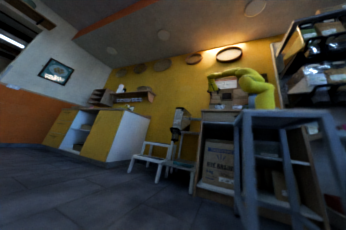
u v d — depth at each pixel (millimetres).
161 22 1771
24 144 1833
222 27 1733
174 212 641
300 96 1010
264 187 1006
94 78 2795
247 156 485
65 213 533
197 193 879
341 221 640
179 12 1603
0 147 1627
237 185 721
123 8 1923
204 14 1590
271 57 1628
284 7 1407
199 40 1999
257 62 1676
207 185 881
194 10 1556
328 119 449
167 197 798
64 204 594
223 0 1412
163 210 647
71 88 2382
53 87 2133
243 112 565
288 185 649
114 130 1366
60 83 2206
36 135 1952
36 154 1492
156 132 1818
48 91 2074
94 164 1347
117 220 530
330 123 442
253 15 1514
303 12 1433
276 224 646
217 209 725
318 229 471
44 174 923
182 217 607
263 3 1379
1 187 675
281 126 751
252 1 1373
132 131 1590
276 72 1458
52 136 1759
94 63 2788
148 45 2245
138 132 1700
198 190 884
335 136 423
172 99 1977
